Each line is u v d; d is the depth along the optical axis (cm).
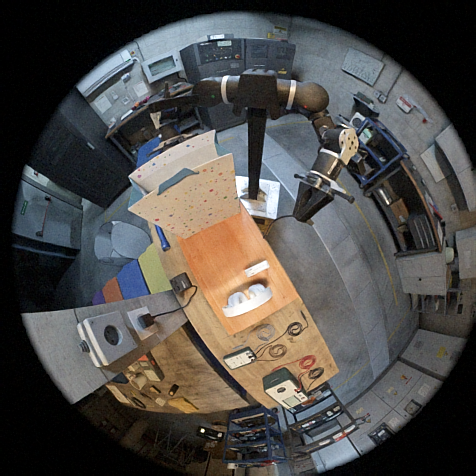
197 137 24.5
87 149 53.3
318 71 70.1
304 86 16.4
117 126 70.6
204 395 38.7
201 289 48.4
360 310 118.8
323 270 128.2
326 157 18.2
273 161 150.7
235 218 53.0
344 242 132.9
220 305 47.4
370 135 81.2
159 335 28.0
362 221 138.0
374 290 122.3
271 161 150.6
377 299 120.0
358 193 145.4
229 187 34.1
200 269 49.7
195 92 20.0
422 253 79.6
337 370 40.6
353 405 72.2
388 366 93.8
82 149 44.4
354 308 119.9
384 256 130.0
